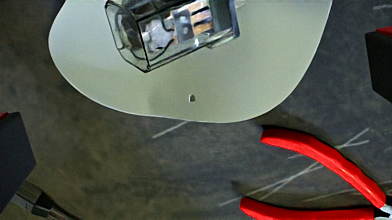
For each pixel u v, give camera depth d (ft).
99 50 1.015
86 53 1.012
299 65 0.890
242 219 1.270
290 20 0.889
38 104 1.250
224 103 0.955
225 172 1.198
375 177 1.084
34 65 1.182
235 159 1.167
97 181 1.345
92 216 1.438
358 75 0.962
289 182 1.160
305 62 0.885
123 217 1.399
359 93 0.983
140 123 1.188
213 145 1.162
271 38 0.910
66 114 1.241
